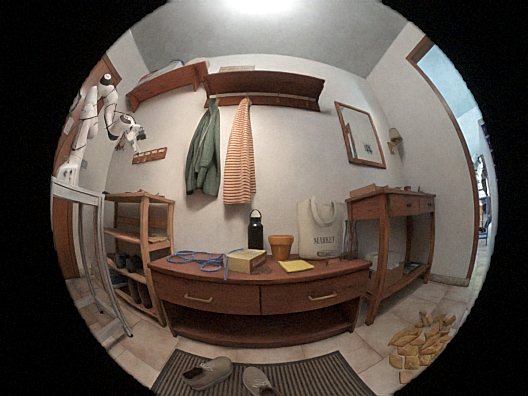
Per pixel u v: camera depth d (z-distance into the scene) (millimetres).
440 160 577
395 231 990
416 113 719
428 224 761
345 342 415
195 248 809
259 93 1022
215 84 855
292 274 501
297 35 827
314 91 982
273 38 894
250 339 458
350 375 172
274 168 935
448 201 521
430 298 371
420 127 732
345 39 726
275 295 460
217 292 438
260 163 930
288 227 893
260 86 947
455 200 434
